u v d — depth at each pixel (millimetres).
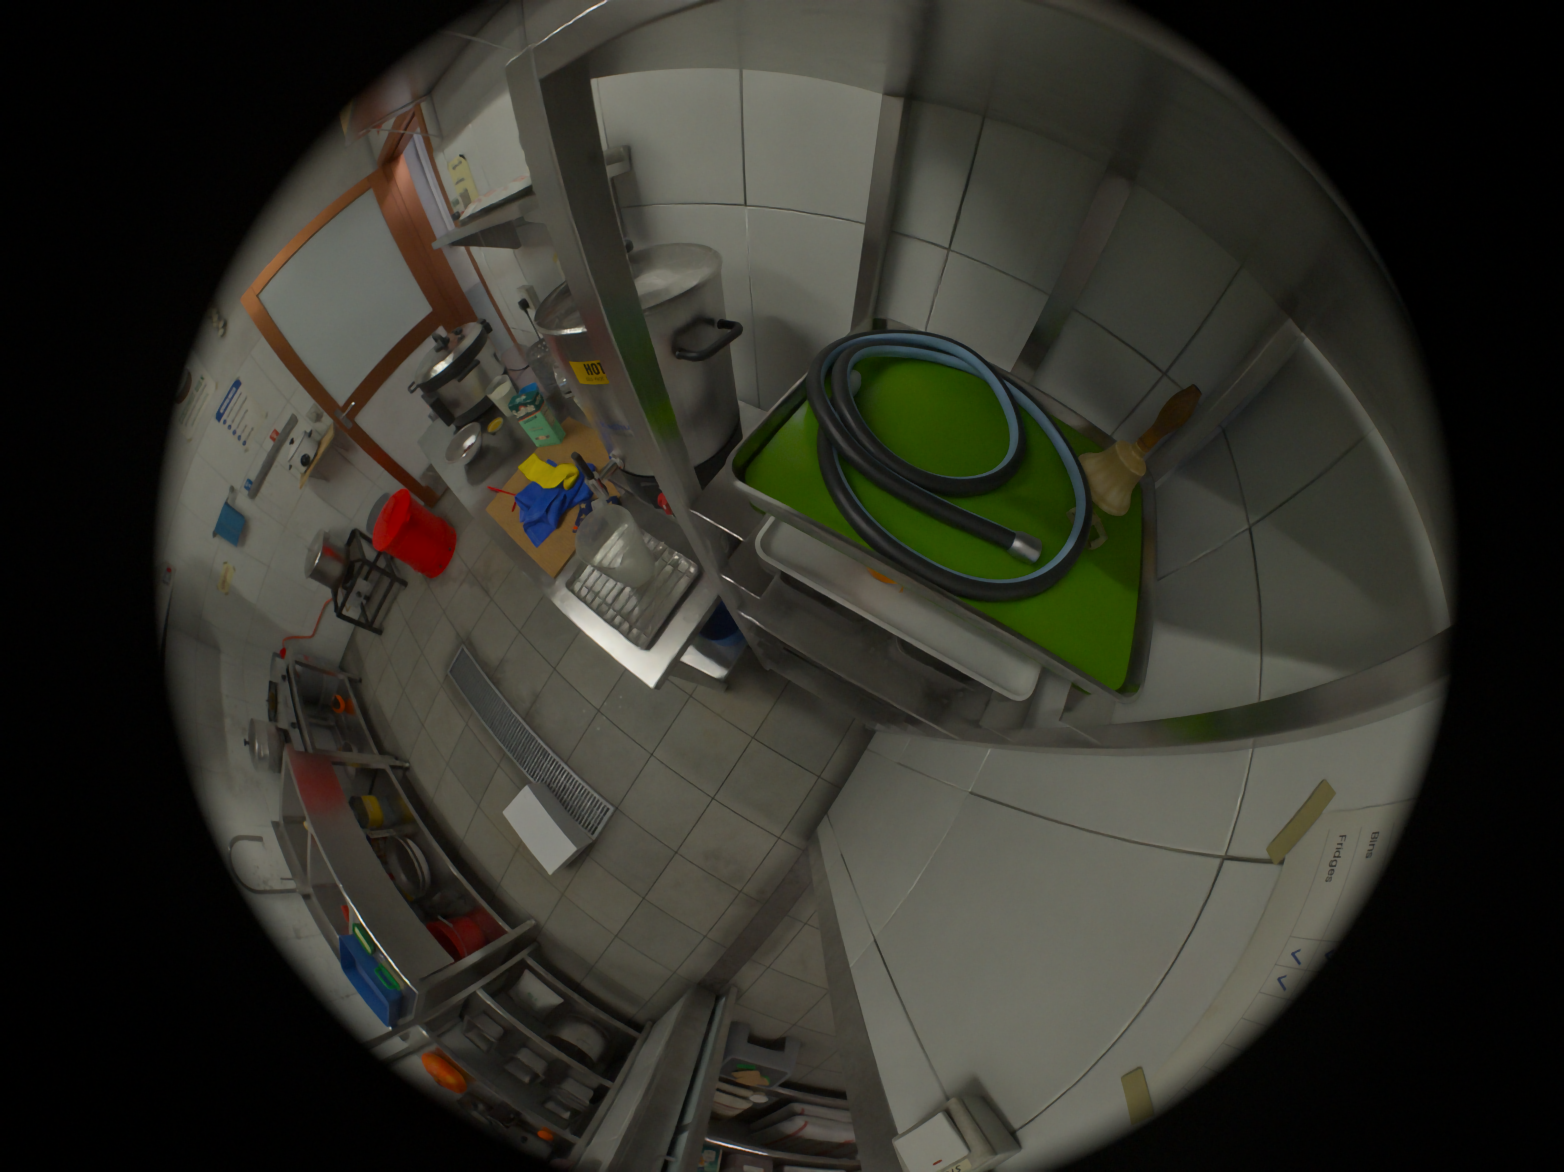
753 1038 723
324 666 878
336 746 834
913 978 257
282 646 641
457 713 1243
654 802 1211
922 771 727
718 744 1323
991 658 432
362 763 739
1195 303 174
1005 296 329
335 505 983
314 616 935
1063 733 312
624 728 1319
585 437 850
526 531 733
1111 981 83
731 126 246
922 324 428
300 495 693
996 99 73
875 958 348
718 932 995
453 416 826
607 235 107
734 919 1028
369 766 783
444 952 348
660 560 724
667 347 342
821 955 966
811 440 315
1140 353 271
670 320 316
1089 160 130
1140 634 250
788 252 418
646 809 1196
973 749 581
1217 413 224
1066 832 259
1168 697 232
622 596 691
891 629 427
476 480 802
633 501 780
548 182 68
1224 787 119
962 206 258
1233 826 91
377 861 425
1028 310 326
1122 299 237
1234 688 155
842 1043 210
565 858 963
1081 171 147
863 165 259
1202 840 110
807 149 260
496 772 1166
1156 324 229
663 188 365
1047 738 335
